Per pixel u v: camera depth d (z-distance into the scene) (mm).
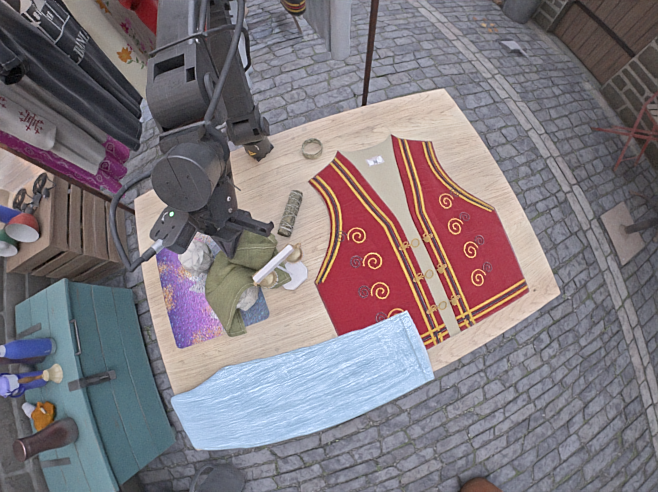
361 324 472
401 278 493
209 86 208
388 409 1086
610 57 1433
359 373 448
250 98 419
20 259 721
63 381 655
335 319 477
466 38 1704
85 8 259
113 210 203
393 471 1002
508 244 507
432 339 462
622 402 1008
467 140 575
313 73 1569
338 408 436
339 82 1545
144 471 975
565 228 1288
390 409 1085
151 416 932
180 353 462
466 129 583
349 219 521
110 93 534
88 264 1025
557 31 1762
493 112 1493
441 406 1084
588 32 1495
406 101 603
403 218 524
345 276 494
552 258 1245
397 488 978
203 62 206
